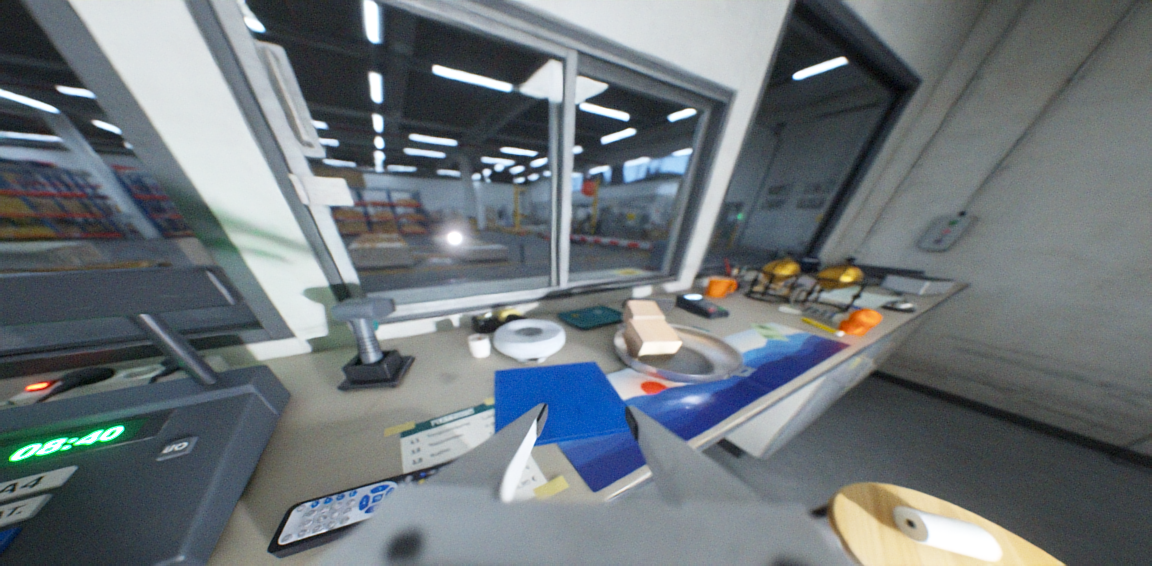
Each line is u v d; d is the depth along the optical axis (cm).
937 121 140.3
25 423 29.5
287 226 49.9
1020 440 134.4
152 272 29.0
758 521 5.3
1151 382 115.1
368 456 35.5
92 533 23.0
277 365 56.3
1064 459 123.9
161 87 36.9
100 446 29.0
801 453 124.8
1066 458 124.5
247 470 31.6
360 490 29.2
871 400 162.7
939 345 160.0
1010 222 131.4
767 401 47.7
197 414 33.5
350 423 41.1
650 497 103.9
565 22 54.5
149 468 27.8
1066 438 134.1
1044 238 125.6
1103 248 115.7
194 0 35.4
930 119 141.9
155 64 35.8
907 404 159.7
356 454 35.8
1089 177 114.2
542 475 33.3
